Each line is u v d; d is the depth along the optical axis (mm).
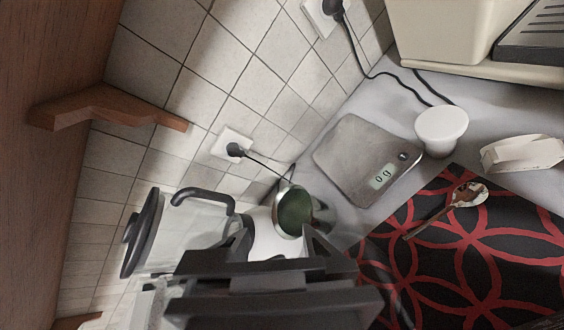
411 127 317
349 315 63
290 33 310
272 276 79
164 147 349
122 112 219
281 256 352
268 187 570
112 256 481
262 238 342
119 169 337
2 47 96
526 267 170
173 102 305
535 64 192
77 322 586
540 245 168
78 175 302
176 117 314
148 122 267
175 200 234
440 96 290
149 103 287
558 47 166
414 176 287
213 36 268
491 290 183
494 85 241
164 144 345
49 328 521
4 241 167
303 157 523
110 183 347
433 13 218
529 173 191
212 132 373
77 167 284
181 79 288
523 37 190
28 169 164
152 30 234
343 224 356
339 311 65
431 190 261
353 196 344
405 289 243
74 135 230
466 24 200
